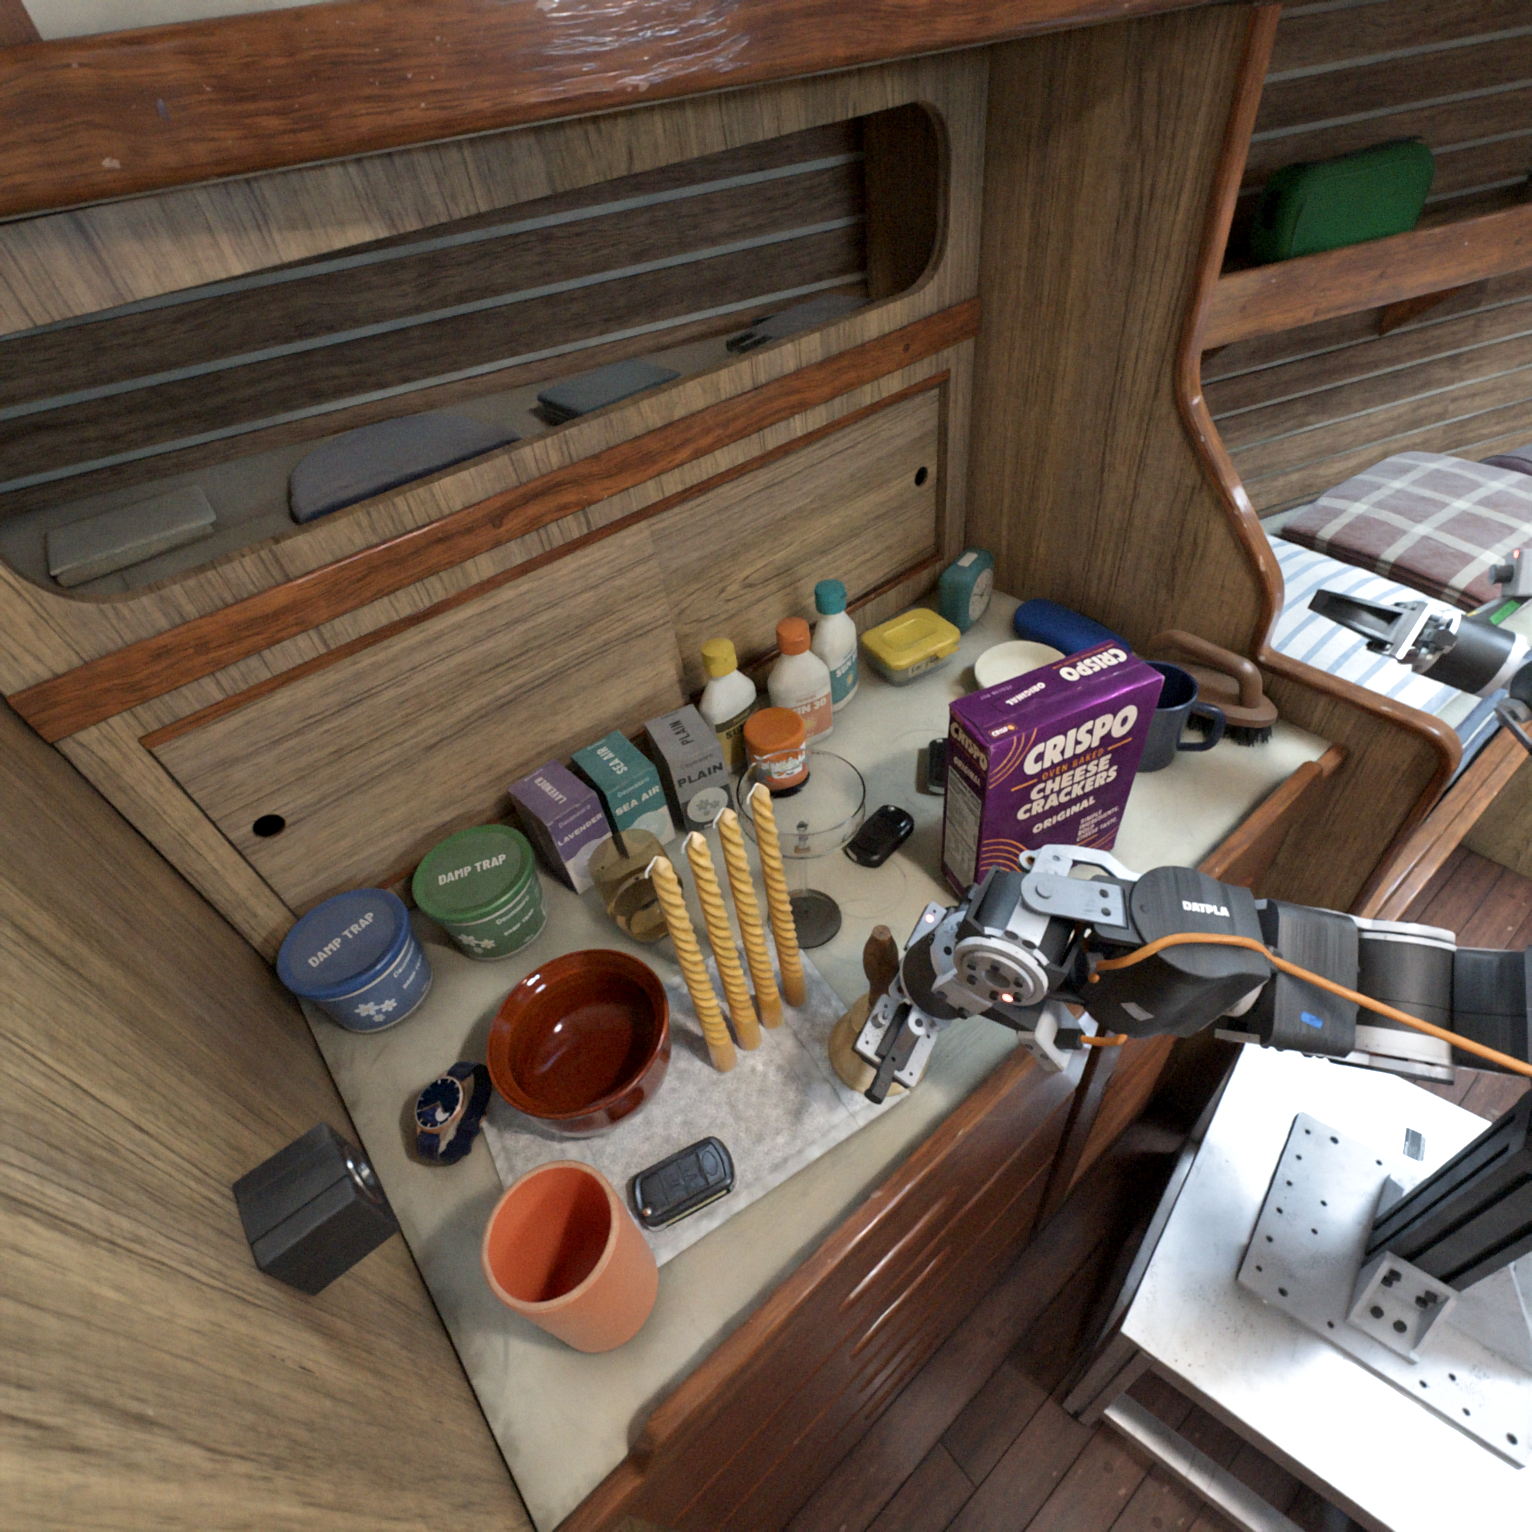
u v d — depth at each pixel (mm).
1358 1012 454
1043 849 459
